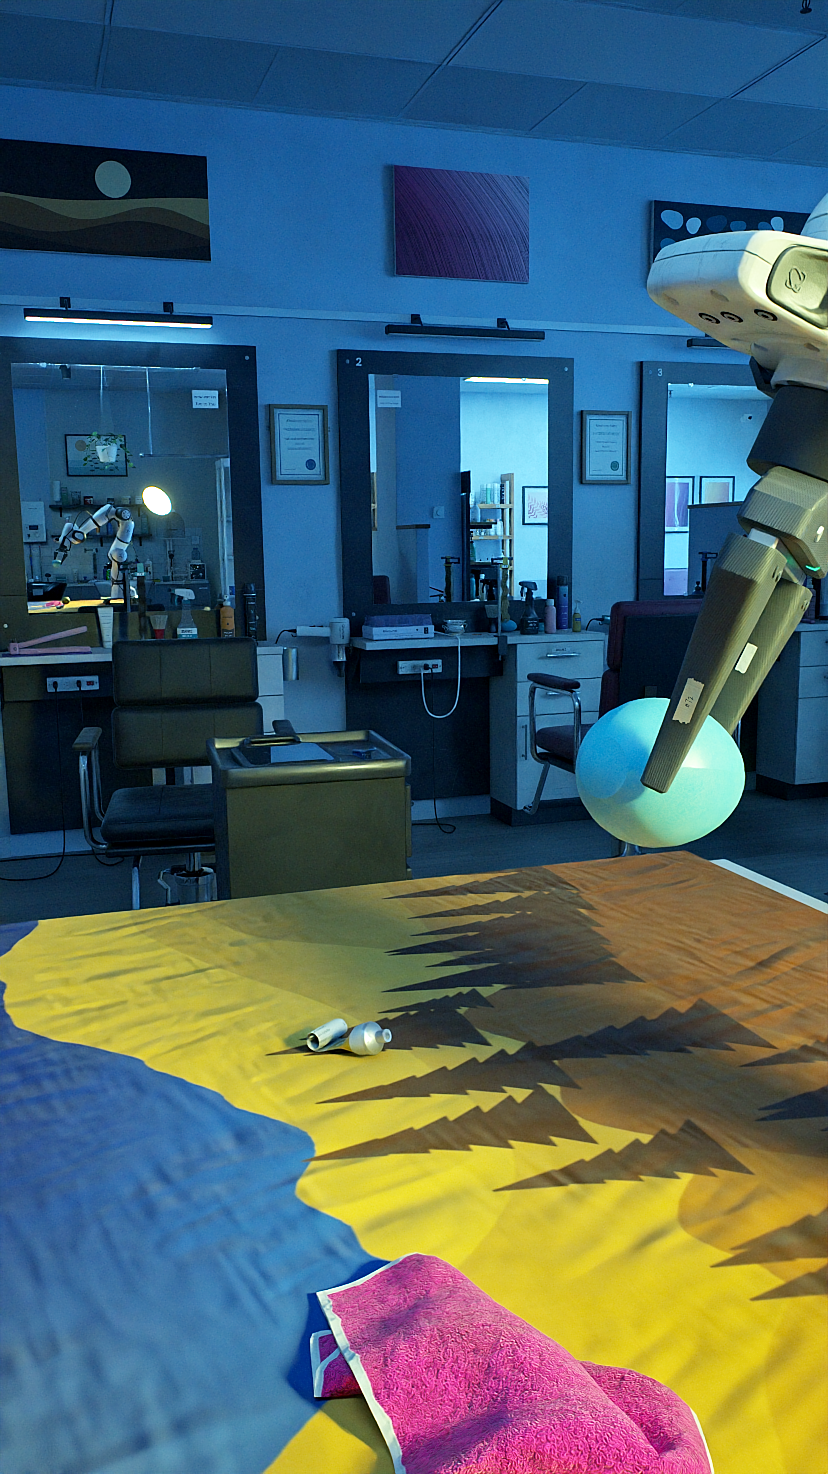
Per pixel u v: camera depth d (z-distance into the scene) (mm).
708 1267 685
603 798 444
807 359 421
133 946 1256
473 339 5169
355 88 4535
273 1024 1045
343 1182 783
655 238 5330
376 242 4971
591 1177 784
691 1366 603
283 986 1135
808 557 430
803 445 421
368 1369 569
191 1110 887
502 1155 814
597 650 5203
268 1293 668
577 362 5337
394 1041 1005
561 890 1435
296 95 4597
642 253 5354
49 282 4598
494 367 5189
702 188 5397
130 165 4596
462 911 1359
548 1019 1046
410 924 1315
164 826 3236
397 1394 558
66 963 1207
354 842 2335
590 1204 752
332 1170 798
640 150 5275
